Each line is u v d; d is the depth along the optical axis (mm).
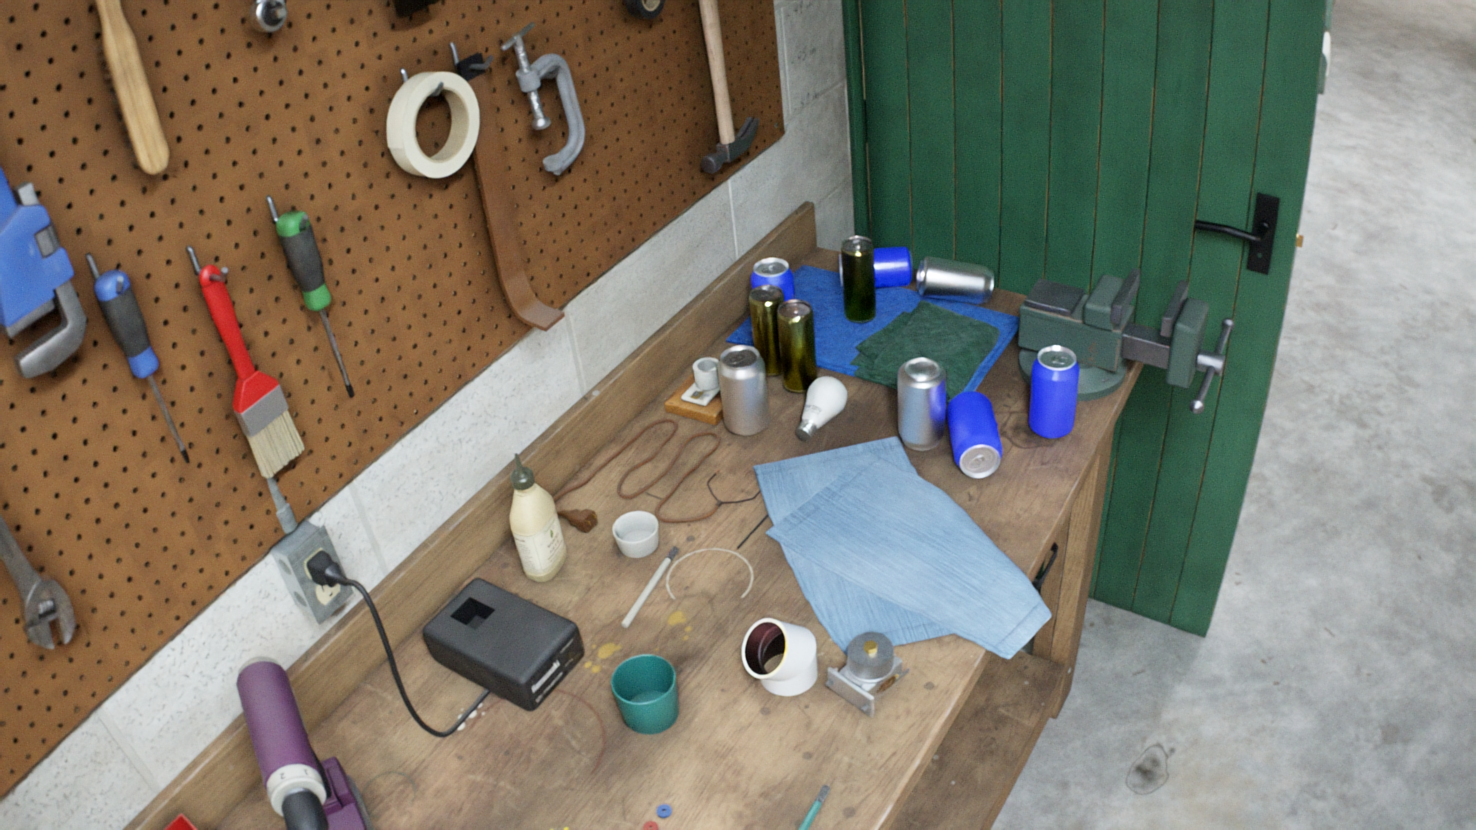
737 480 1550
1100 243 1975
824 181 2055
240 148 965
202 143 925
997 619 1295
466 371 1333
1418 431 2800
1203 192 1794
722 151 1617
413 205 1218
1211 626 2367
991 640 1274
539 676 1237
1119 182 1883
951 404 1554
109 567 941
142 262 903
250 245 1008
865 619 1321
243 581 1130
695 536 1468
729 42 1624
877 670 1193
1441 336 3149
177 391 974
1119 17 1707
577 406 1567
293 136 1016
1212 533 2171
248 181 985
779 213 1943
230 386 1030
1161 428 2114
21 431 830
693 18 1530
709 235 1769
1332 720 2100
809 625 1327
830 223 2121
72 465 883
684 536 1470
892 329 1769
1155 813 2004
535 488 1366
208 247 965
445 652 1283
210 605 1094
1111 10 1708
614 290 1592
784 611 1349
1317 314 3306
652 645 1323
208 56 901
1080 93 1831
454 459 1393
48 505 866
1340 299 3365
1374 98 4757
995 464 1489
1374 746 2023
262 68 958
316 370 1126
